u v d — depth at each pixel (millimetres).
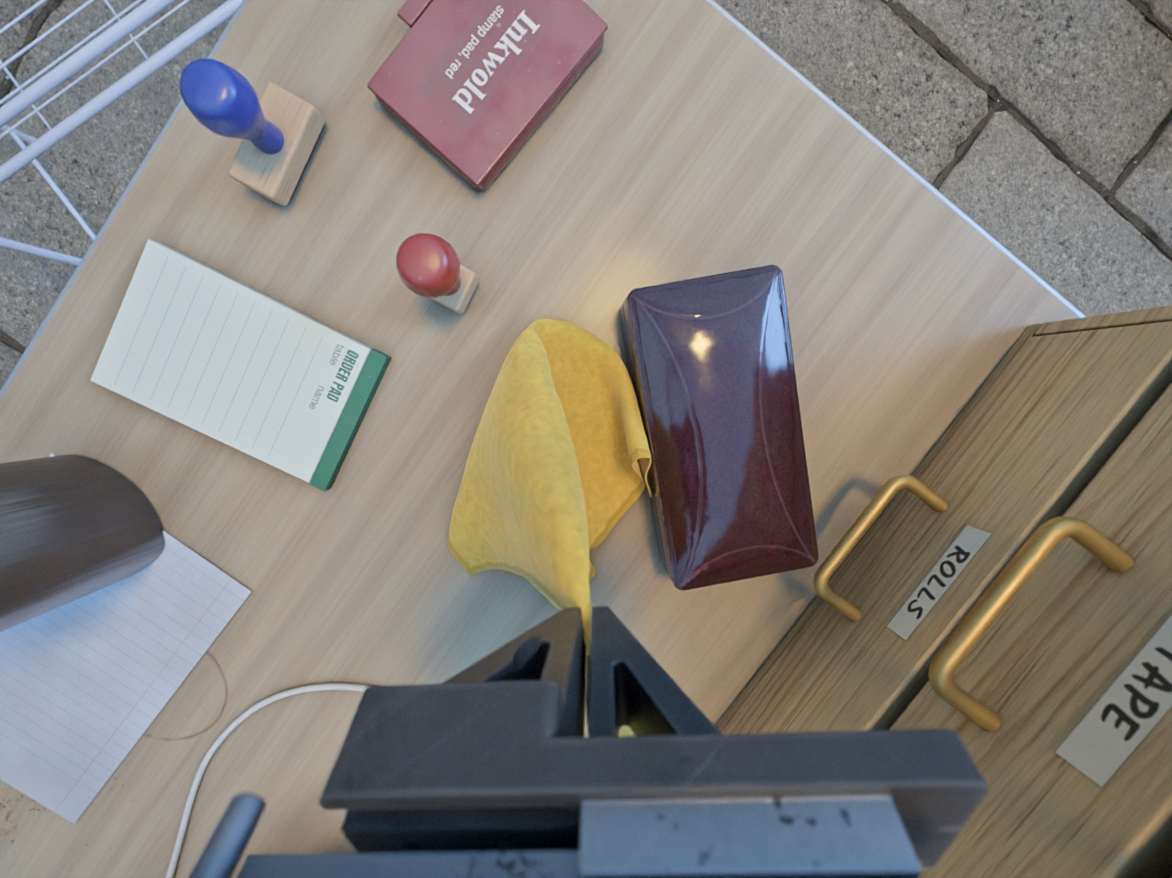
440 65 247
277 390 270
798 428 249
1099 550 171
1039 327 281
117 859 304
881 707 220
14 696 289
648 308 237
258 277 270
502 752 72
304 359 269
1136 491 185
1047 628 182
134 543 262
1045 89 1001
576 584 137
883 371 290
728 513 245
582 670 120
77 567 232
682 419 241
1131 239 1042
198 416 270
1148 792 137
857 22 973
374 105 263
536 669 110
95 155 944
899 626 237
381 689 81
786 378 244
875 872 60
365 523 287
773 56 269
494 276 275
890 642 236
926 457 295
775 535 249
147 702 292
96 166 946
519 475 187
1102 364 230
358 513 286
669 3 263
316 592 291
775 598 302
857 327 286
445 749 73
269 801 304
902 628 235
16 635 285
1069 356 248
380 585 292
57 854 302
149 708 293
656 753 70
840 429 292
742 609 302
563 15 247
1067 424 226
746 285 238
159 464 279
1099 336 241
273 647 293
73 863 303
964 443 273
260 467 281
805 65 977
